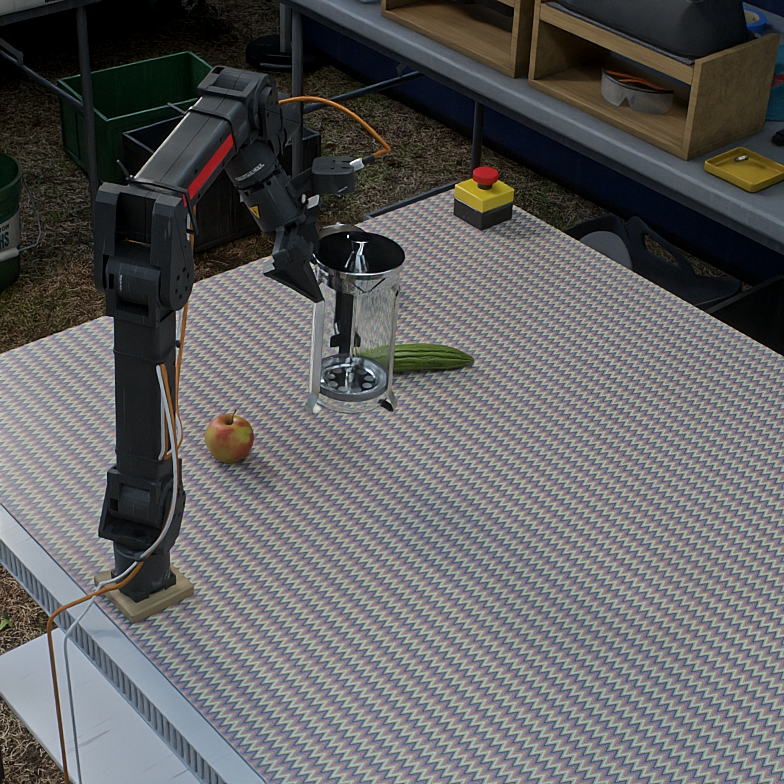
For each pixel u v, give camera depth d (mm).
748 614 1754
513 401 2081
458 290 2311
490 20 3156
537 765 1561
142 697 1643
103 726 2268
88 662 2373
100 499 1881
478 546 1834
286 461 1956
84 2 3382
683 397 2103
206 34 4929
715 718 1622
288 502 1889
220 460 1935
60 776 2485
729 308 2975
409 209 2514
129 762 2214
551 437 2017
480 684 1650
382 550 1822
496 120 4235
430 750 1572
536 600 1761
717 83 2645
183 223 1531
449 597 1760
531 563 1813
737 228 2640
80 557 1794
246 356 2147
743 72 2681
